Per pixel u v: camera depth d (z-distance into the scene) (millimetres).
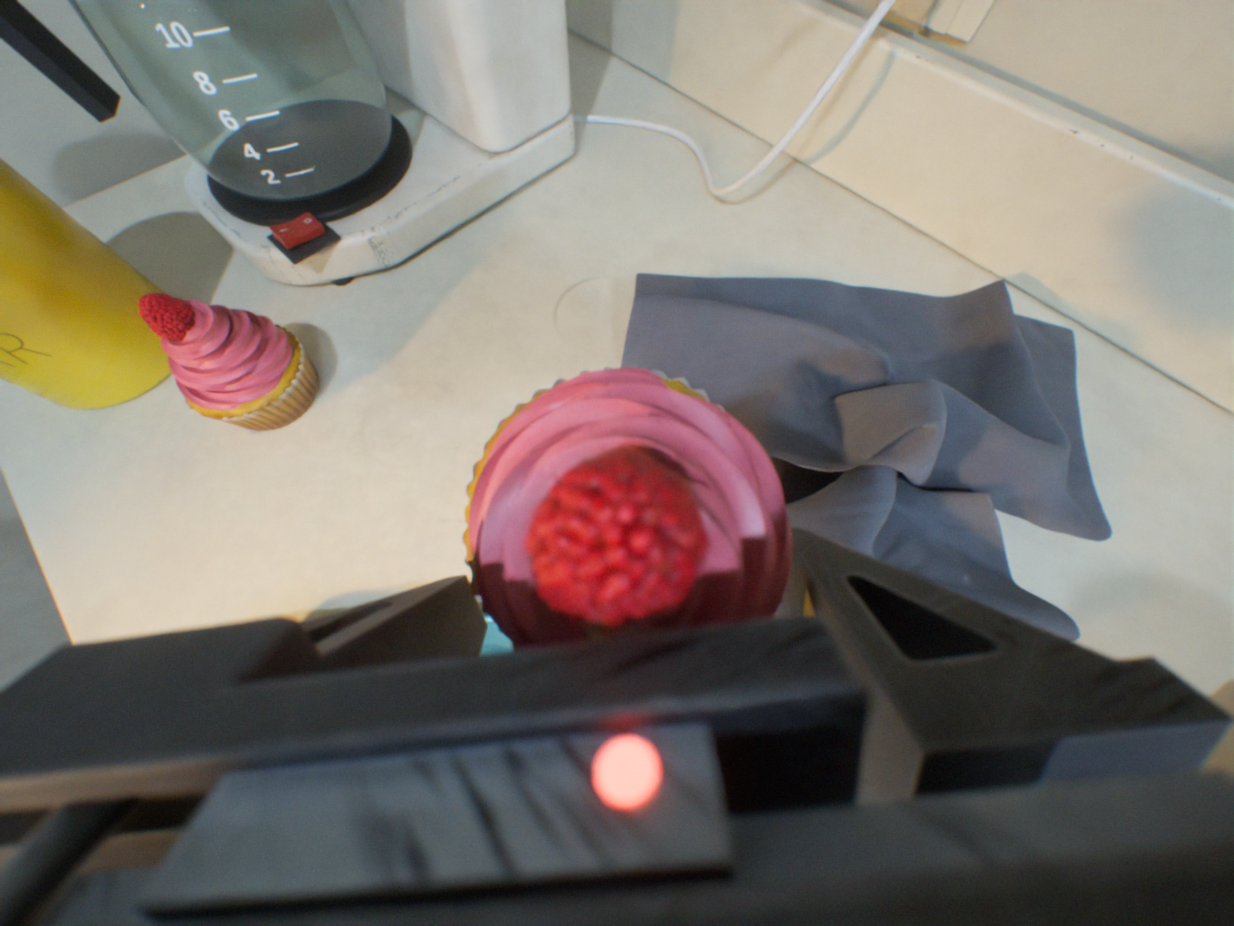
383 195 296
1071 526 231
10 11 215
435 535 236
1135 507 249
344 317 297
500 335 292
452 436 261
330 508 241
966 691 52
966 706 51
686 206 348
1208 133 236
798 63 327
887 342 293
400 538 235
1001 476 220
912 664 57
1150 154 239
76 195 374
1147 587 230
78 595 221
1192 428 271
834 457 216
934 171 308
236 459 253
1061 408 274
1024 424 232
